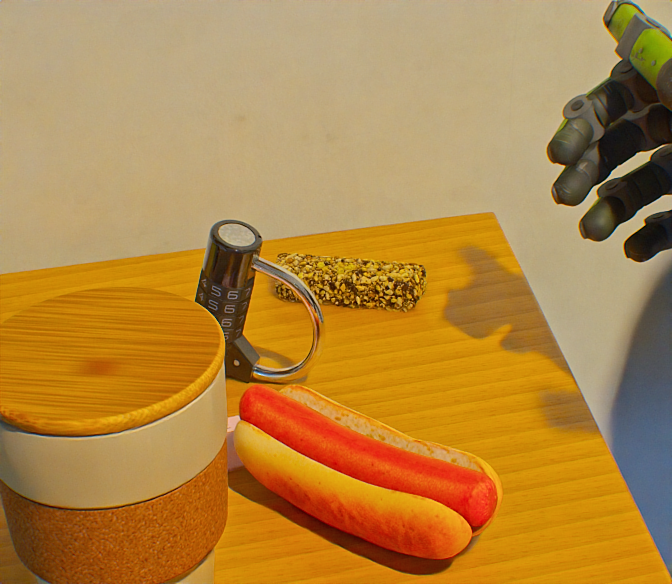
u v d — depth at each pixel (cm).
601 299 101.3
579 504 73.3
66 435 60.1
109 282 92.1
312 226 96.7
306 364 81.4
